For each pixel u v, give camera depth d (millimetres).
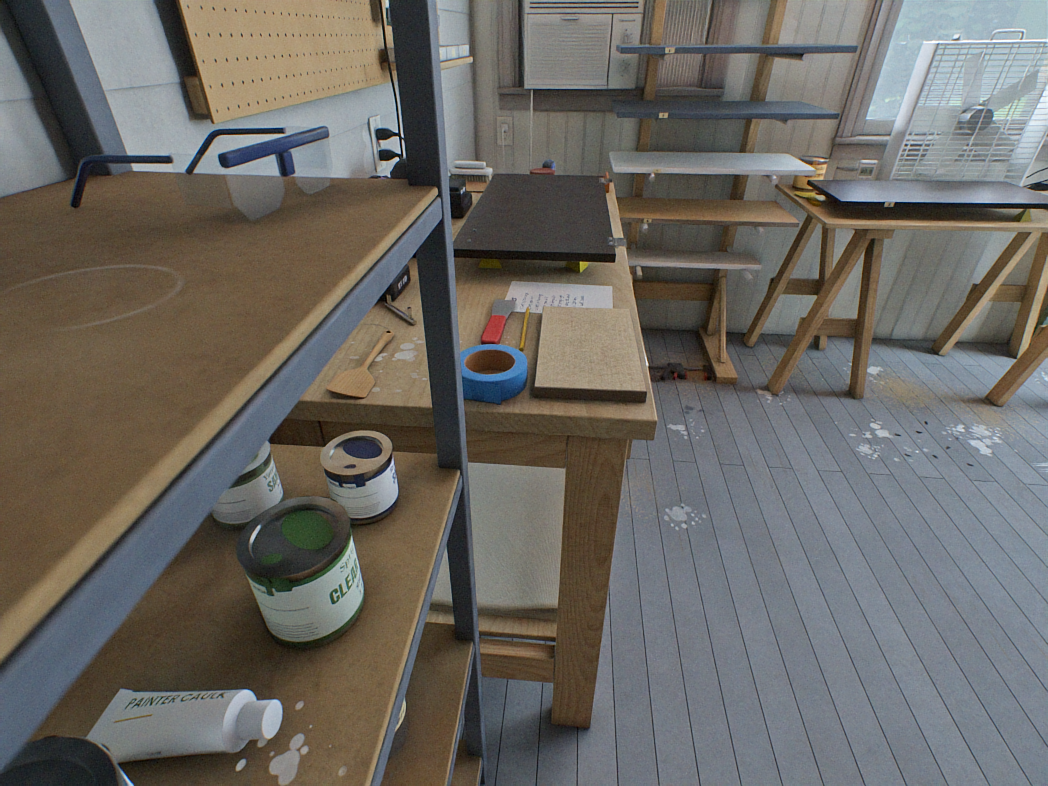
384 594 536
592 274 1201
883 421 2247
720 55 2257
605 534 914
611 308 1005
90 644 152
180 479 186
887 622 1482
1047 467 2015
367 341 935
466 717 1017
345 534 469
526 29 2210
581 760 1197
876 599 1541
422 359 884
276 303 285
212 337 253
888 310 2779
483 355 841
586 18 2173
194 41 648
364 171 1235
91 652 153
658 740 1231
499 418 769
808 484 1931
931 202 1917
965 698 1317
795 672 1364
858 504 1850
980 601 1540
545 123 2464
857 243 2040
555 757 1201
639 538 1719
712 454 2066
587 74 2272
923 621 1486
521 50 2353
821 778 1173
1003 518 1802
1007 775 1185
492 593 1219
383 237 378
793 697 1313
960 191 2040
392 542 591
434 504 639
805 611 1507
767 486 1921
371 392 802
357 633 502
